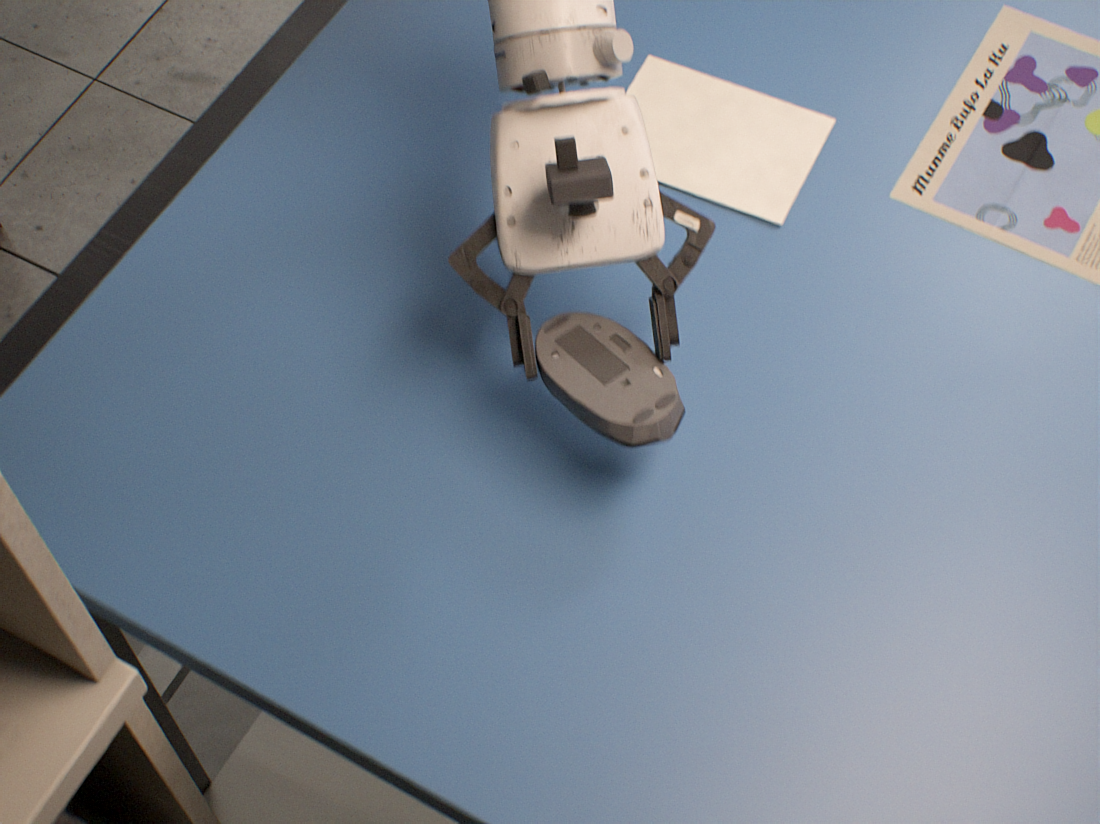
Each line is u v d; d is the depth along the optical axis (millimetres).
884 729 976
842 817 950
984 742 971
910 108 1220
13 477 1075
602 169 951
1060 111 1215
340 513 1057
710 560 1035
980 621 1010
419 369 1112
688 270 1024
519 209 1002
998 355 1108
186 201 1189
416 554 1041
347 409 1097
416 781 966
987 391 1094
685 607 1019
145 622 1021
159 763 1065
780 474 1065
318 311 1138
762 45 1255
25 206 2264
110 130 2330
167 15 2442
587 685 994
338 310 1138
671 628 1012
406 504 1059
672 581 1028
